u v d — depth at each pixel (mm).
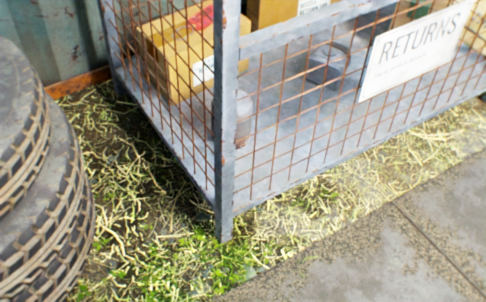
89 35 1432
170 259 1163
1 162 806
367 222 1234
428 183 1313
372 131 1290
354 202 1272
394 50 1033
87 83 1499
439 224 1235
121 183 1293
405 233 1217
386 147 1393
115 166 1327
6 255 843
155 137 1394
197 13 1324
